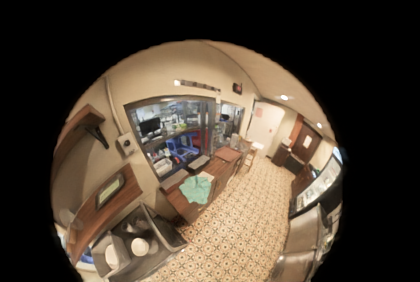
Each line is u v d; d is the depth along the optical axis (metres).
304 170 1.055
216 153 1.077
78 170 0.145
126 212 0.558
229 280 0.686
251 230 1.147
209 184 0.738
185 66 0.175
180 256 0.981
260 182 1.800
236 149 1.126
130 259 0.324
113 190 0.256
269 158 2.554
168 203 0.997
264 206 1.393
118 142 0.292
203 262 0.917
